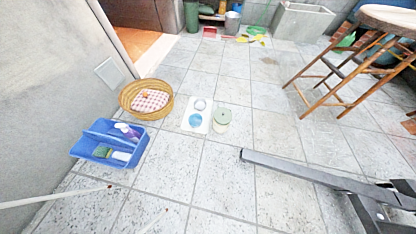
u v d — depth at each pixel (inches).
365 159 30.19
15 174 18.83
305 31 64.06
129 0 59.11
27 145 19.55
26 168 19.86
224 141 31.54
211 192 24.87
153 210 22.83
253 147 30.98
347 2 63.01
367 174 28.12
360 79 49.95
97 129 29.03
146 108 33.20
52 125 22.14
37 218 21.54
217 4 75.50
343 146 32.01
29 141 19.69
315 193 25.54
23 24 17.24
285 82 46.92
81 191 18.76
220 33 71.45
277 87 44.95
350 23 61.15
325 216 23.31
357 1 61.99
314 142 32.37
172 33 67.30
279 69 52.04
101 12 27.00
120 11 63.95
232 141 31.64
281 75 49.56
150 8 60.18
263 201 24.31
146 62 51.08
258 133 33.30
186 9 60.24
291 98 41.87
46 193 22.93
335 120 37.08
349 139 33.33
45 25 19.28
